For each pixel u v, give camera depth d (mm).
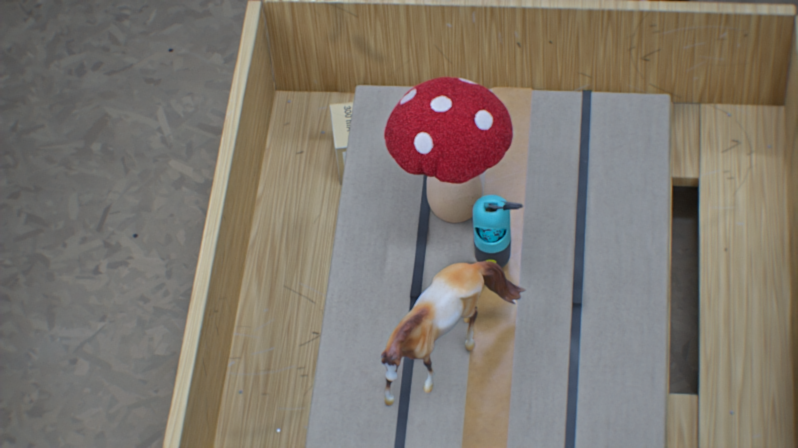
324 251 2964
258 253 2969
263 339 2874
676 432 2765
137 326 3081
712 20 2958
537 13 2981
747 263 2906
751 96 3074
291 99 3152
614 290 2442
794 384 2750
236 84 2911
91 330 3081
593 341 2398
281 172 3062
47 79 3408
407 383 2376
